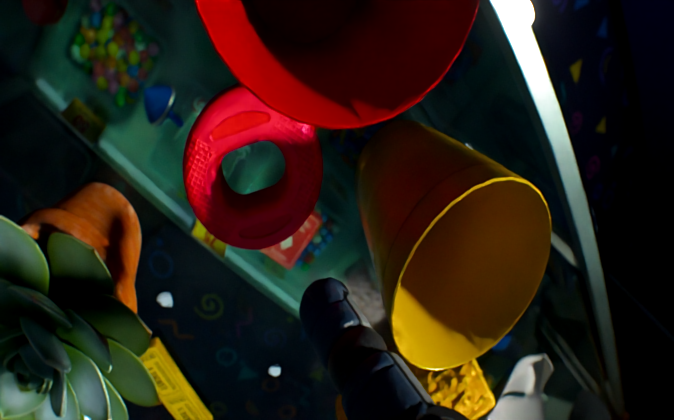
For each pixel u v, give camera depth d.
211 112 0.166
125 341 0.138
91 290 0.129
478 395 0.236
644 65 1.186
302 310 0.103
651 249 2.205
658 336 2.234
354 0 0.179
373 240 0.169
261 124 0.175
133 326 0.133
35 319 0.116
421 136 0.180
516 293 0.170
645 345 2.297
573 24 1.215
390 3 0.144
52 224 0.123
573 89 1.351
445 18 0.107
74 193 0.163
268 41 0.148
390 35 0.136
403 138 0.186
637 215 1.926
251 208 0.195
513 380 0.399
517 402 0.426
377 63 0.132
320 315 0.097
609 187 1.701
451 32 0.103
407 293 0.200
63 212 0.133
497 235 0.188
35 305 0.109
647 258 2.240
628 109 1.498
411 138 0.181
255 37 0.132
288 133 0.180
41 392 0.109
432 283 0.209
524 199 0.153
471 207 0.210
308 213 0.203
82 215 0.146
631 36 1.163
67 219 0.131
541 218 0.147
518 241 0.171
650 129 1.384
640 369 2.246
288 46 0.167
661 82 1.139
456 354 0.171
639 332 2.388
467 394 0.236
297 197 0.196
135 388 0.144
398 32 0.132
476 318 0.183
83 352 0.129
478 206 0.203
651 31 1.038
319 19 0.180
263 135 0.177
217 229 0.192
